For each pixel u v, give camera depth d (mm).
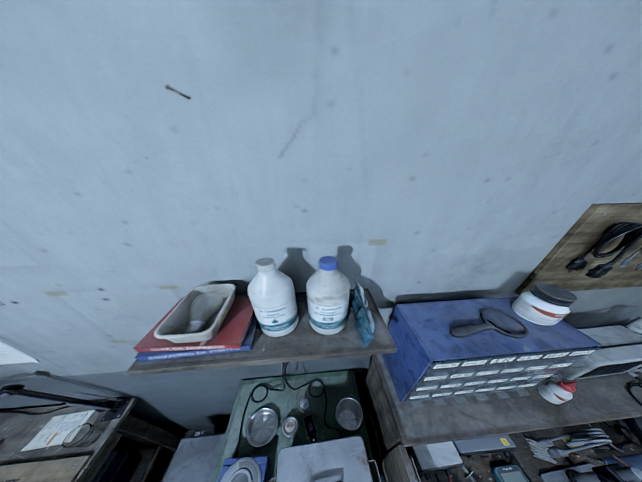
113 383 755
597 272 492
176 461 838
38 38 226
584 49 277
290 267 476
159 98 267
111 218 362
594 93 311
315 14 234
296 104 285
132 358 659
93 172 314
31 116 267
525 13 250
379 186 372
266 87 271
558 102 314
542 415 490
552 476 589
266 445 635
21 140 281
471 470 608
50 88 252
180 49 242
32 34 224
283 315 360
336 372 852
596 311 755
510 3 243
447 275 546
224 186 346
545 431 694
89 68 245
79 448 685
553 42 269
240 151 315
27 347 572
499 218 443
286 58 255
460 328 417
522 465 617
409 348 447
